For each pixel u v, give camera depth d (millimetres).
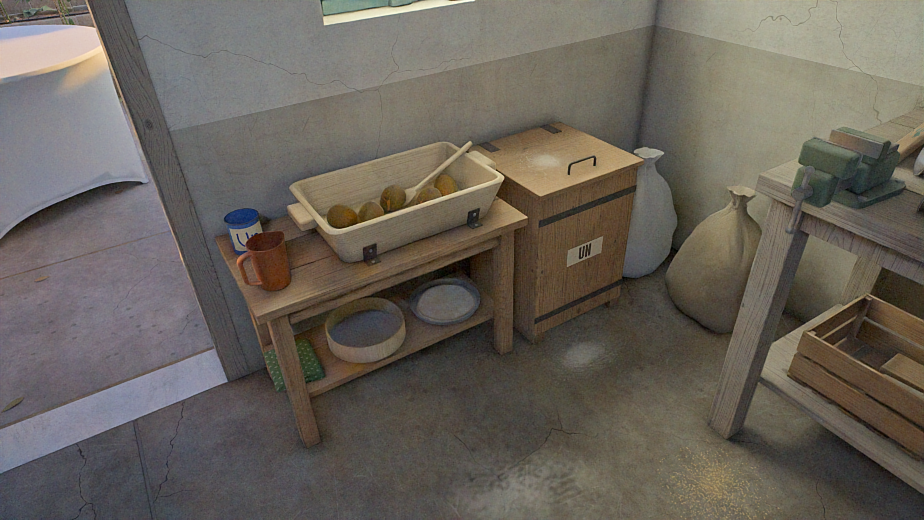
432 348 2156
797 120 1978
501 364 2075
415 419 1885
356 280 1568
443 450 1782
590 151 2039
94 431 1892
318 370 1834
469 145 1881
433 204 1631
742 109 2136
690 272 2163
